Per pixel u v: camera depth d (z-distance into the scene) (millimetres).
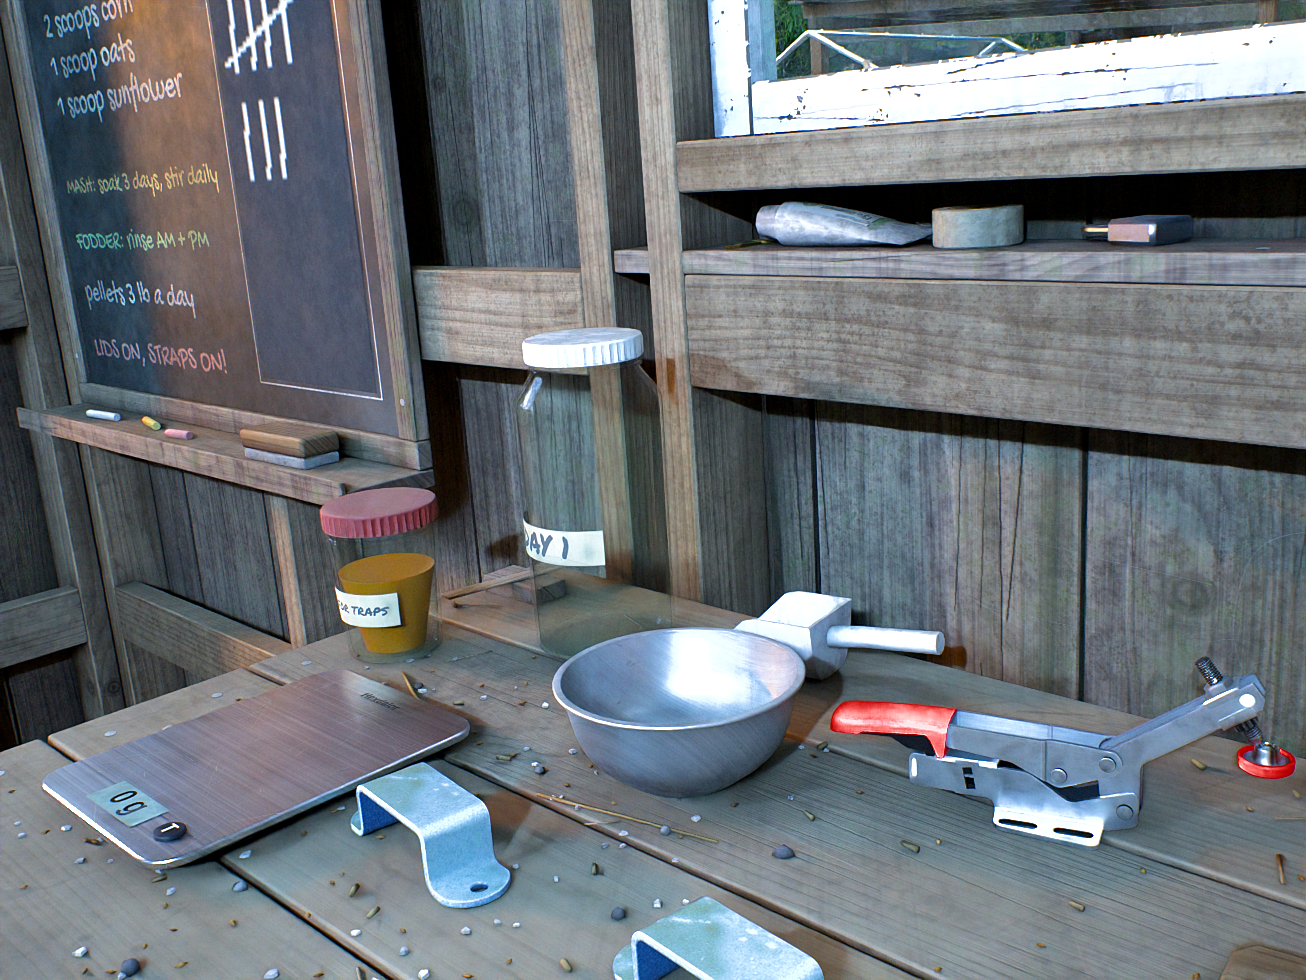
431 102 1326
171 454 1481
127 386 1766
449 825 669
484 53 1251
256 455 1399
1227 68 736
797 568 1114
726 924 561
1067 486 917
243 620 1915
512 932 630
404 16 1325
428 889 667
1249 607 843
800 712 851
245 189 1422
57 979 618
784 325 950
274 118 1348
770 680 799
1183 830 677
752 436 1096
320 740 817
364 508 967
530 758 813
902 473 1015
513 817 741
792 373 955
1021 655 976
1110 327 774
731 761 713
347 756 792
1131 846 668
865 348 903
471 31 1257
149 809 741
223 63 1395
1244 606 845
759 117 978
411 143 1365
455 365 1399
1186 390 750
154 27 1486
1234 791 713
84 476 1990
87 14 1598
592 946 614
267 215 1402
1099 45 784
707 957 539
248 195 1421
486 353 1209
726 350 995
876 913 624
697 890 655
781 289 944
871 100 906
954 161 821
